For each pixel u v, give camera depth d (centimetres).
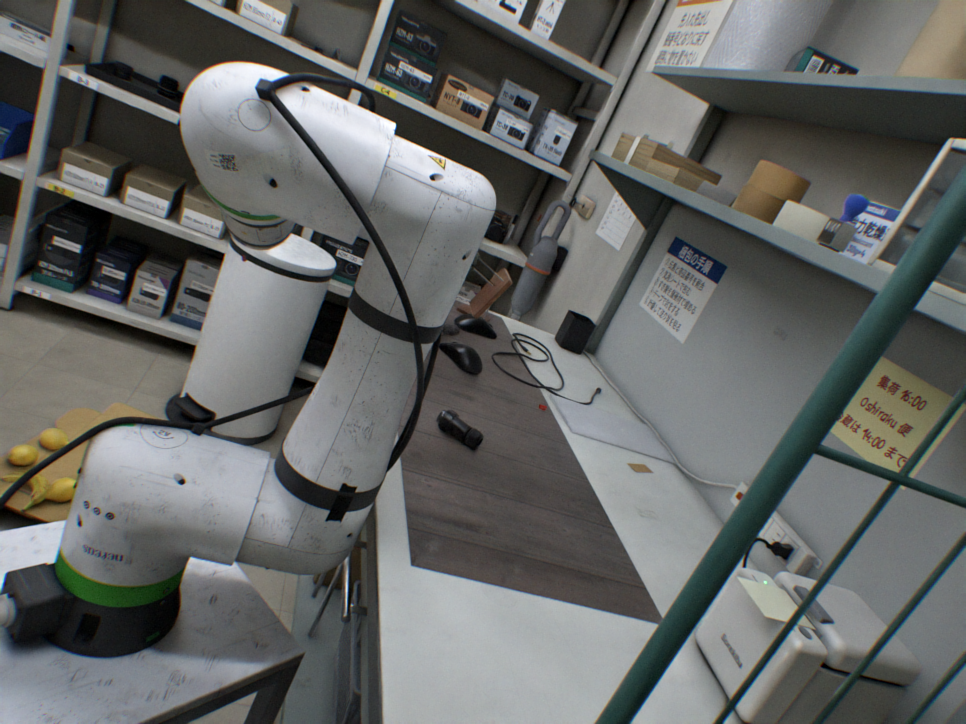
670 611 51.5
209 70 59.6
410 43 262.8
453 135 300.3
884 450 109.0
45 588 74.9
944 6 106.0
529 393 155.7
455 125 256.1
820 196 144.6
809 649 79.5
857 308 123.1
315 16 272.5
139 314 269.9
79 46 263.1
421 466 105.2
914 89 97.8
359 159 61.4
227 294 224.9
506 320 204.7
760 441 134.6
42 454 197.2
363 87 73.5
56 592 75.0
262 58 275.2
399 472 101.1
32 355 237.5
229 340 227.9
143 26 263.9
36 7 255.9
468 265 70.4
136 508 72.3
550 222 278.7
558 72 297.3
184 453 75.4
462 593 82.6
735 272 159.3
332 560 81.4
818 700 83.5
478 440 116.3
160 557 76.5
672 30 240.7
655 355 179.5
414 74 255.3
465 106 261.2
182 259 301.8
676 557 115.1
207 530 74.8
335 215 63.3
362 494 77.8
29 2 255.0
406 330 69.9
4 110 257.0
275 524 77.2
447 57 287.0
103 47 261.2
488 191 67.8
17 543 87.0
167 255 300.0
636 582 102.1
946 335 105.7
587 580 96.8
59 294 257.3
